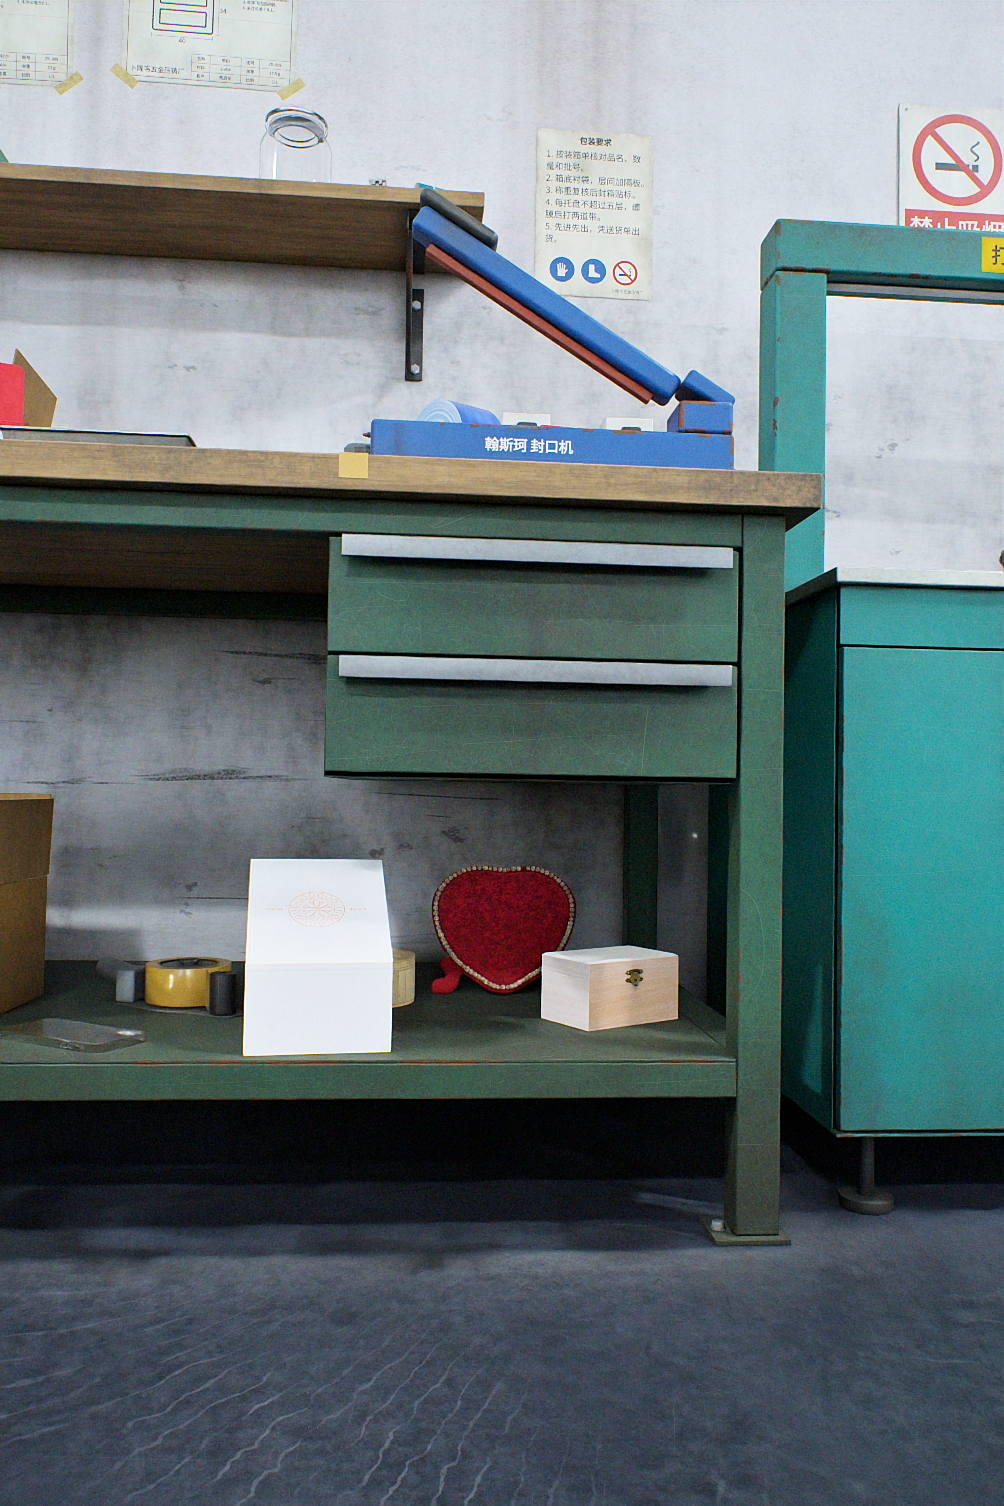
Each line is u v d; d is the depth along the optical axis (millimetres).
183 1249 1209
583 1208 1348
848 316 2067
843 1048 1313
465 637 1252
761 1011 1266
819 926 1379
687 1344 1021
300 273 1985
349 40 2006
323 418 1979
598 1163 1511
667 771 1266
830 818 1351
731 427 1327
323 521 1243
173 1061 1210
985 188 2093
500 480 1232
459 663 1222
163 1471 819
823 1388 949
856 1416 908
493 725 1251
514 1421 892
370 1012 1260
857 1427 892
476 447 1294
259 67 1990
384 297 1996
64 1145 1546
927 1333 1050
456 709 1248
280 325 1979
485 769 1249
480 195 1770
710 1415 905
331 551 1243
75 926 1915
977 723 1340
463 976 1780
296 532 1246
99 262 1956
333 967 1254
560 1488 807
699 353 2041
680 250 2044
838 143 2076
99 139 1963
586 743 1259
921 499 2066
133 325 1957
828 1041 1342
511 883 1700
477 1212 1329
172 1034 1334
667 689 1269
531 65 2033
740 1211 1256
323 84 2000
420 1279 1146
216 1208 1327
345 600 1242
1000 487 2080
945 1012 1325
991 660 1344
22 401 1433
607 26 2047
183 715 1942
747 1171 1258
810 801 1419
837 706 1924
